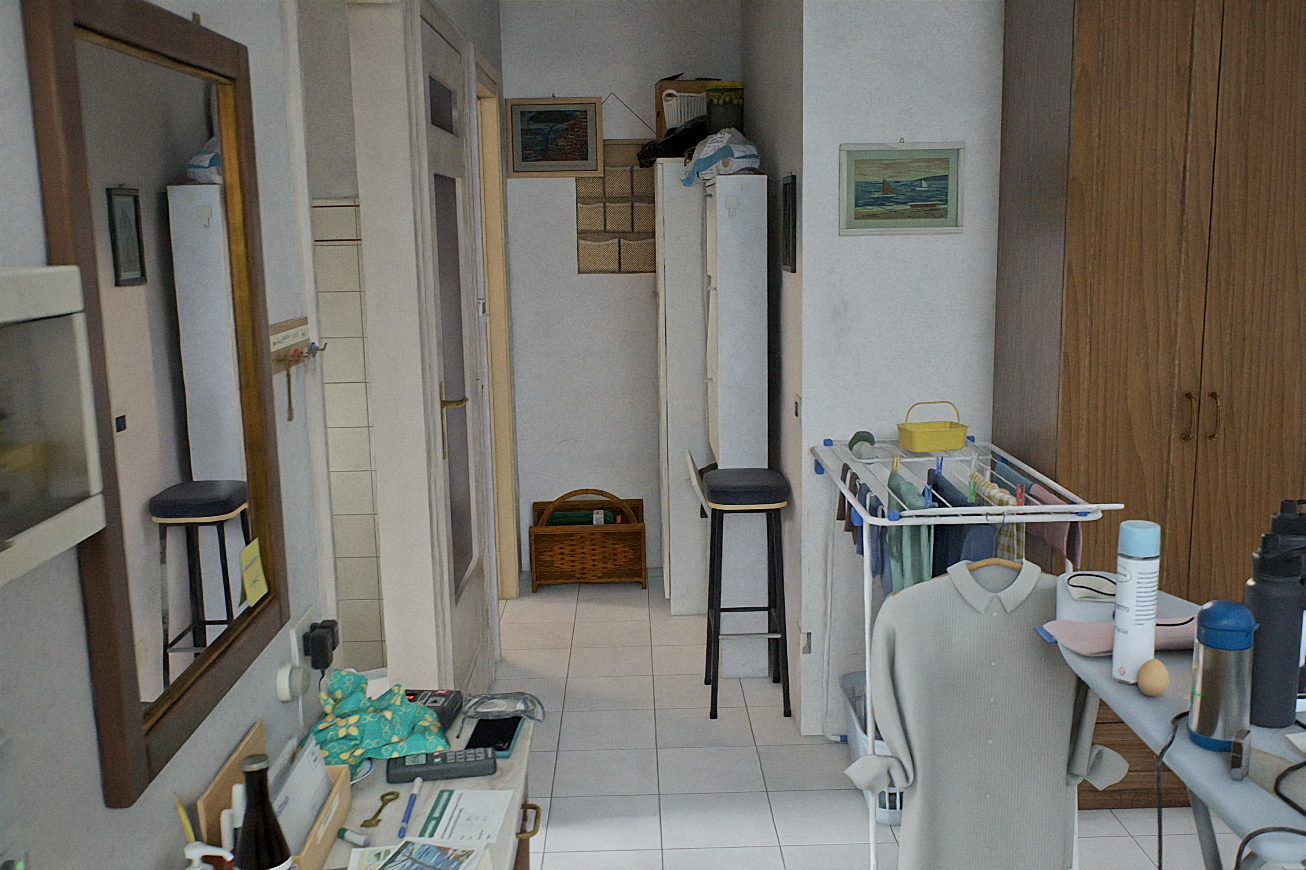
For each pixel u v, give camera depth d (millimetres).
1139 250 2983
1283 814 1416
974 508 2404
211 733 1511
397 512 3069
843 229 3516
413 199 2947
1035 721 2573
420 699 1968
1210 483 3090
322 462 2009
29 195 1082
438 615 3171
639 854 3110
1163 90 2916
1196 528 3110
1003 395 3511
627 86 5282
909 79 3461
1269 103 2927
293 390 1910
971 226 3538
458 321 3818
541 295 5433
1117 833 3170
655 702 4086
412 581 3101
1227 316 3015
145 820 1304
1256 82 2921
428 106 3220
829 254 3543
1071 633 2003
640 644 4645
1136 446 3070
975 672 2562
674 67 5272
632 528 5270
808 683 3776
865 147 3476
